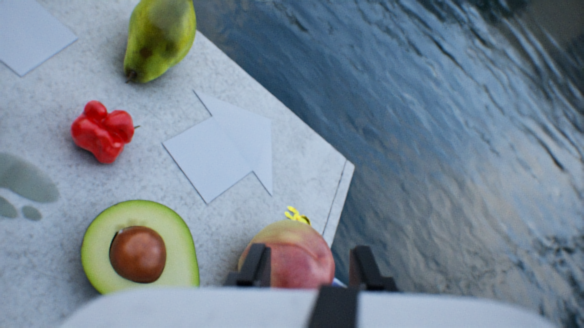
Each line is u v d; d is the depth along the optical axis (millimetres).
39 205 326
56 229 326
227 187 432
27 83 359
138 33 390
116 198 363
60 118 363
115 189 365
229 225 416
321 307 84
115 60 419
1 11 371
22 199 321
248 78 517
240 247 413
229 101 484
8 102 344
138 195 375
